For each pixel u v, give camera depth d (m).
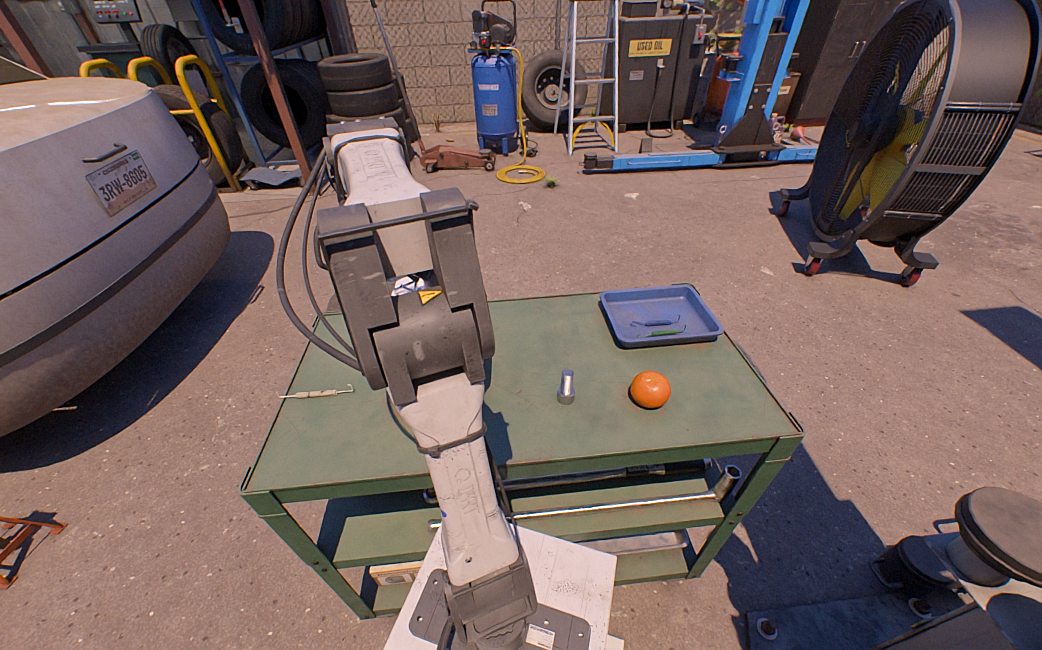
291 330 2.048
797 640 1.022
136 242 1.597
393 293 0.780
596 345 0.808
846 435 1.493
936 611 1.060
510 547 0.365
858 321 1.980
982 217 2.773
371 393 0.728
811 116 4.448
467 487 0.325
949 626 0.646
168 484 1.418
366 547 0.787
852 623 1.046
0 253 1.189
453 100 4.958
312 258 2.598
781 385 1.684
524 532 0.544
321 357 0.804
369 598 0.985
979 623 0.603
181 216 1.848
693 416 0.671
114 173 1.518
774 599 1.106
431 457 0.307
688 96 4.380
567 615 0.463
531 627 0.455
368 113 3.521
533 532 0.544
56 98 1.546
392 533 0.806
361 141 0.363
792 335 1.916
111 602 1.145
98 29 4.926
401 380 0.273
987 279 2.218
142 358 1.919
